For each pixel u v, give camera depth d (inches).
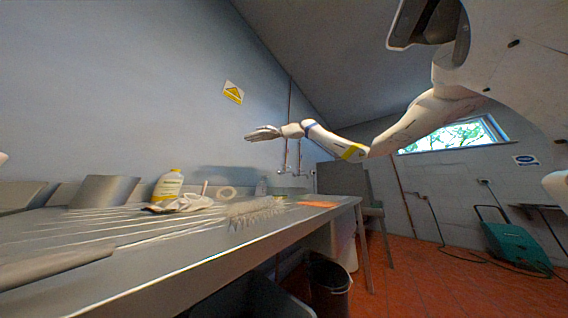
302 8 42.60
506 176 60.35
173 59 24.79
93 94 16.49
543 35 3.41
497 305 30.44
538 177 55.43
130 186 14.65
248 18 45.45
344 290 25.93
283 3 41.55
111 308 2.65
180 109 24.16
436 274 41.28
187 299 3.61
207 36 31.98
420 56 56.90
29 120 13.02
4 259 3.92
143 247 4.87
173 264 3.87
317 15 44.23
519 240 47.29
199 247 4.98
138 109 19.58
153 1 23.89
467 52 6.14
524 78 4.30
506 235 49.41
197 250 4.74
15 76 12.87
